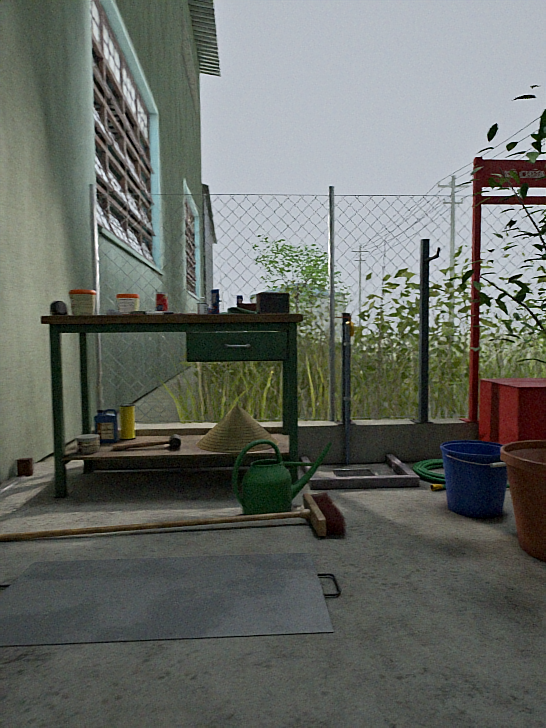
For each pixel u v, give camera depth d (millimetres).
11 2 2757
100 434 2621
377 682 1095
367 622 1320
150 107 7256
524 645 1218
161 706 1030
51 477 2681
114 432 2631
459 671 1128
